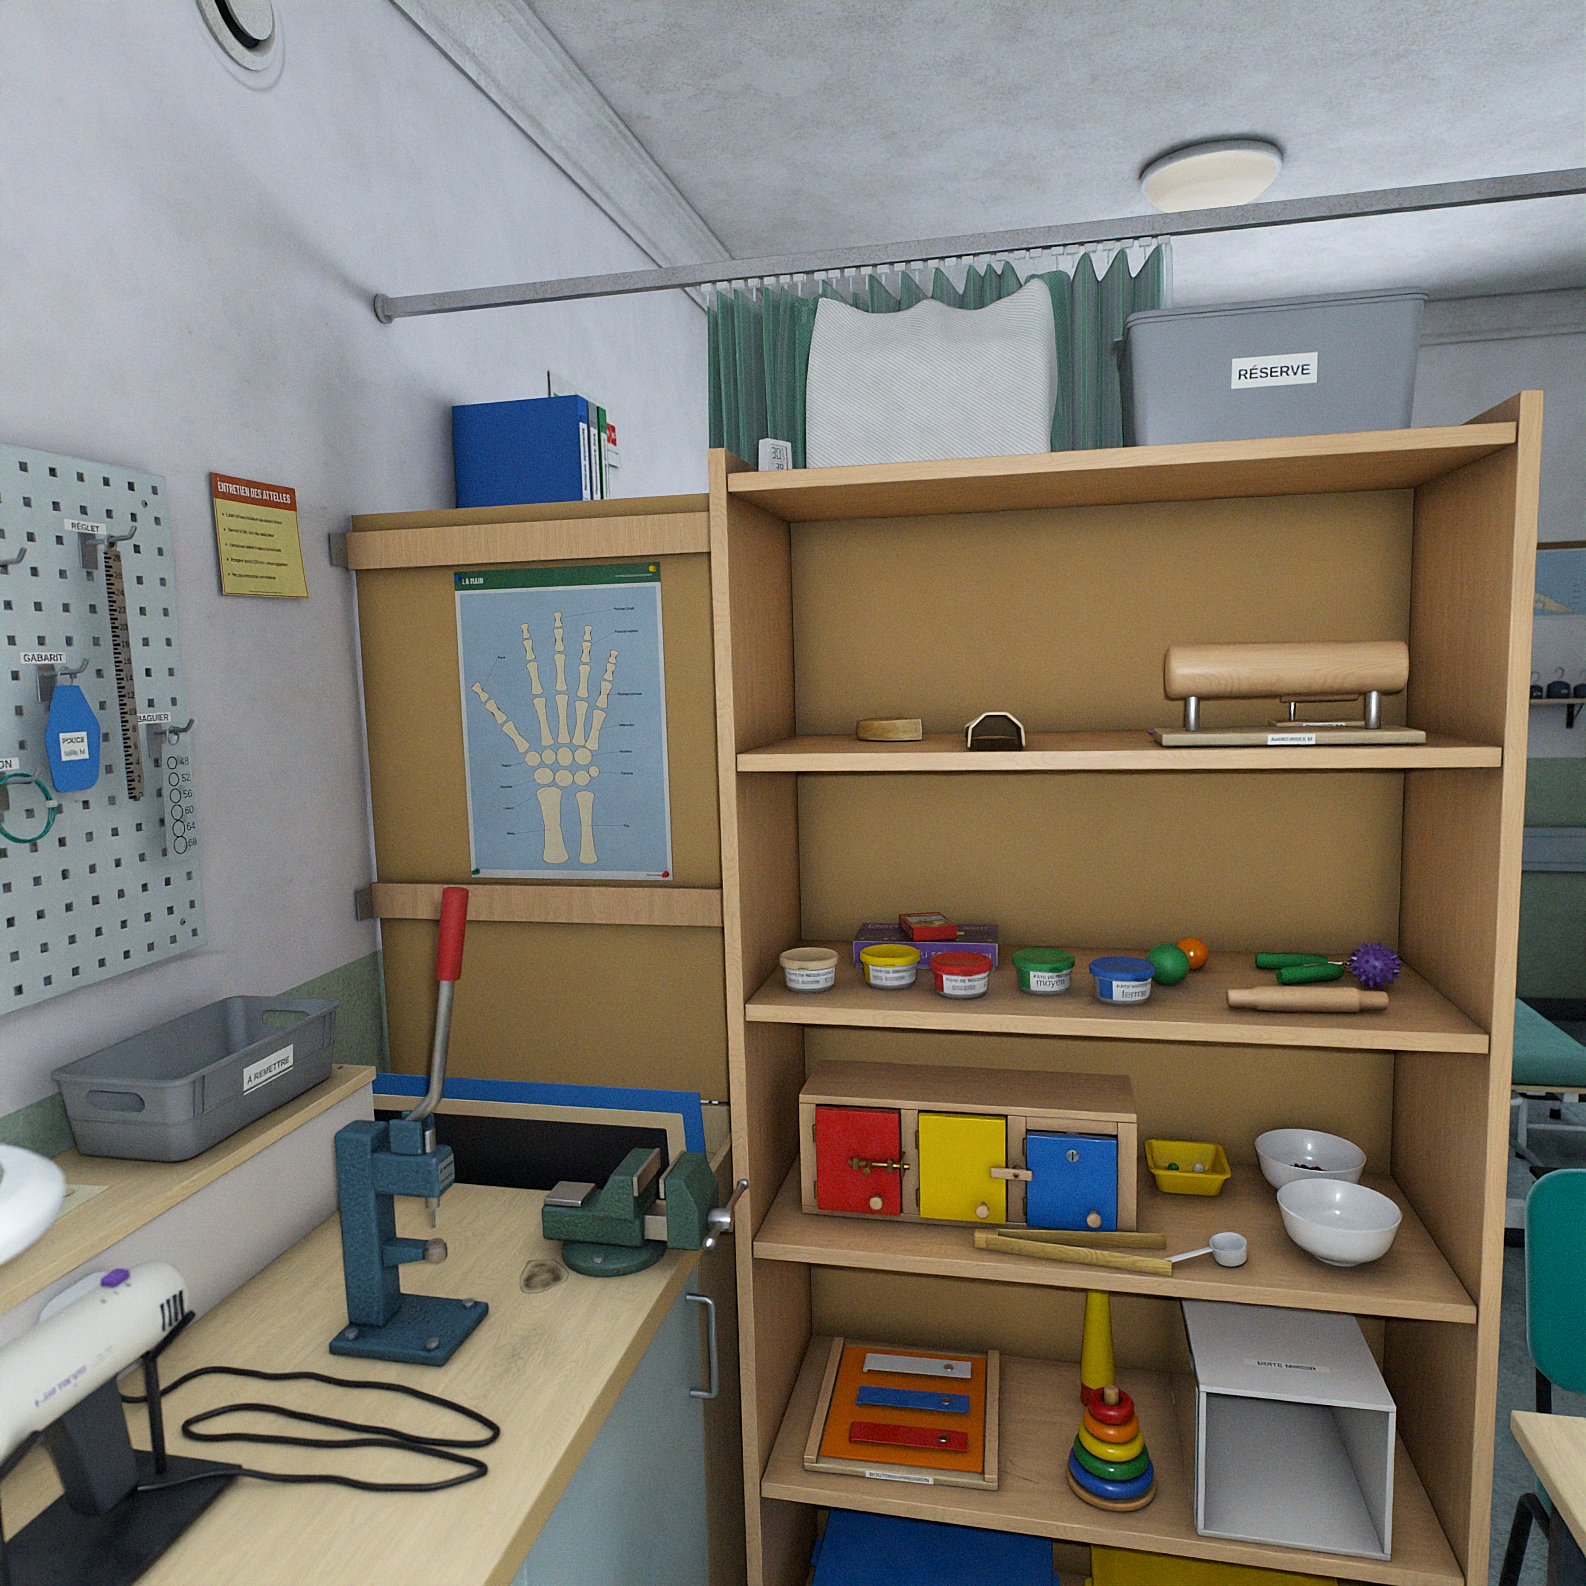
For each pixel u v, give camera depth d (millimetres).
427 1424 1059
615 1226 1328
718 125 2781
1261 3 2319
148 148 1461
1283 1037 1315
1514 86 2697
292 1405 1092
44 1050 1308
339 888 1852
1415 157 3077
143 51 1453
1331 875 1606
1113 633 1632
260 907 1666
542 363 2596
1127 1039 1697
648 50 2432
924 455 1428
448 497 2189
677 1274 1327
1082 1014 1378
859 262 1774
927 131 2844
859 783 1740
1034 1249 1436
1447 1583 1348
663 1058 1866
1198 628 1606
